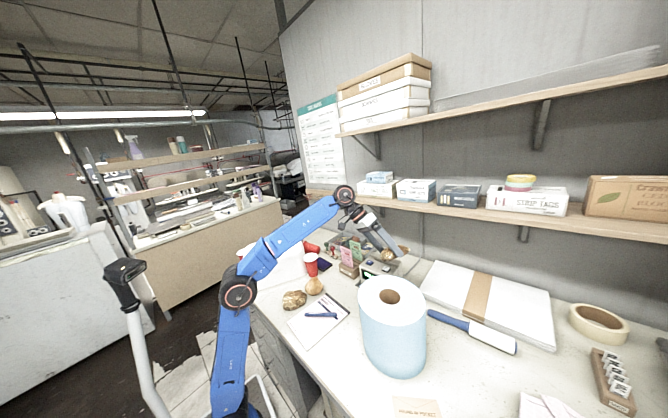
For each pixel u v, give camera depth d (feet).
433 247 3.126
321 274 3.351
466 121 2.346
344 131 2.826
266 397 3.480
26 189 10.228
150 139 13.391
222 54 7.494
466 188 2.285
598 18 1.556
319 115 4.008
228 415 2.305
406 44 2.547
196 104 13.220
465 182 2.543
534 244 2.243
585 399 1.453
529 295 2.229
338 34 3.185
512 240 2.376
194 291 7.230
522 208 1.867
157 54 6.707
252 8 5.360
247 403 2.556
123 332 6.001
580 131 1.781
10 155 9.815
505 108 2.078
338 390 1.754
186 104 4.758
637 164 1.627
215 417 2.249
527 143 2.041
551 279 2.229
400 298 1.821
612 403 1.376
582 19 1.606
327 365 1.966
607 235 1.450
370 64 2.961
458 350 1.900
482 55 2.081
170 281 6.686
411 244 3.398
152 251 6.273
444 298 2.377
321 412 3.824
